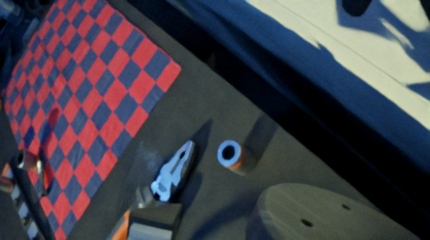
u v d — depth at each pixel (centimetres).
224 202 38.8
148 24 54.0
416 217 112.1
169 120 46.1
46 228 52.2
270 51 76.2
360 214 9.6
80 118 55.0
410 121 37.5
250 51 105.7
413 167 57.4
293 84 94.6
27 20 119.5
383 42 26.3
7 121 68.5
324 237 7.3
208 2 82.5
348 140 104.8
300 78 76.2
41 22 73.4
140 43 53.3
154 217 20.8
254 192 37.5
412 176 65.6
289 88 110.9
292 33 47.5
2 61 123.0
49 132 58.5
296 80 83.6
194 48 185.6
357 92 46.8
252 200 37.3
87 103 55.3
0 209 61.1
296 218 7.7
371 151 84.5
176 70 48.0
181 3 142.2
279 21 47.3
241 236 36.7
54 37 67.8
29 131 62.1
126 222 41.4
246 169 37.4
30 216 53.6
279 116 150.6
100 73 56.0
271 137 38.5
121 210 45.6
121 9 58.9
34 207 55.3
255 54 102.6
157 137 46.2
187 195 41.4
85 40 61.2
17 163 55.0
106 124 51.6
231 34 104.9
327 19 32.2
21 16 124.4
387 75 31.8
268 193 8.5
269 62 93.8
